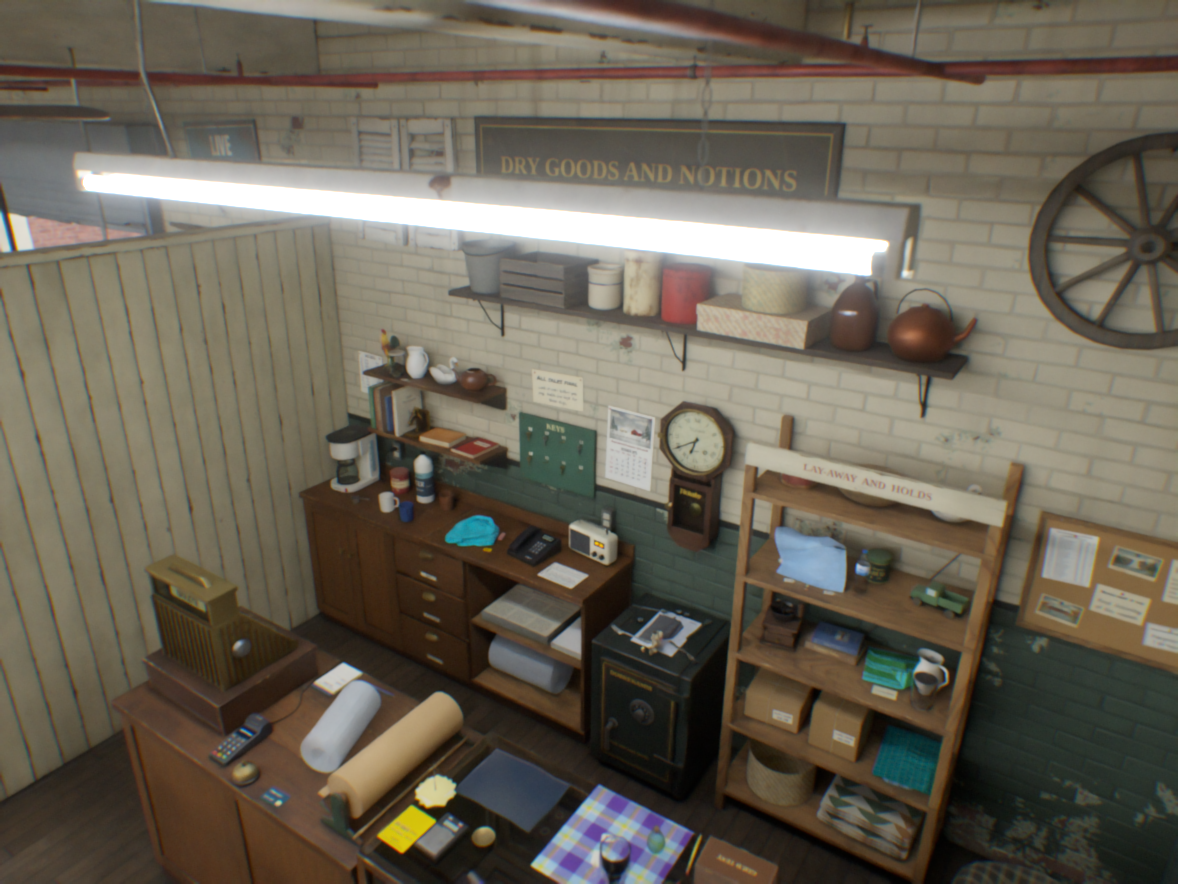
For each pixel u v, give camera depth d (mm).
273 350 4431
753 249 1360
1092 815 3184
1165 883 3043
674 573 3965
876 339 2963
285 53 4053
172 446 4053
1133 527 2796
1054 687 3112
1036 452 2891
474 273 3778
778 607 3444
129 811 3689
